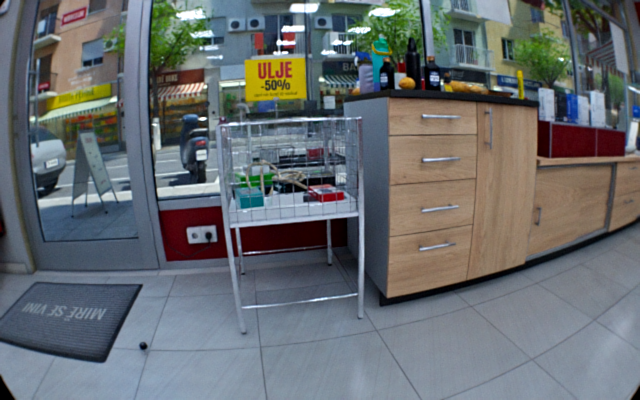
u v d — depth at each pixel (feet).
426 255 4.402
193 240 5.846
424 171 4.137
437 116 3.871
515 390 2.583
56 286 4.726
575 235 5.293
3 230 4.671
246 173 4.683
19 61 4.268
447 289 4.883
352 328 4.194
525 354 3.105
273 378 3.258
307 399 2.933
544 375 2.649
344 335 4.049
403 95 3.812
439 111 4.018
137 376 2.999
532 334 3.443
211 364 3.428
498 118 4.230
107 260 5.649
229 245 3.819
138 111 5.271
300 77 5.385
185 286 5.346
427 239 4.352
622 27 7.478
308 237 6.433
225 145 4.460
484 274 4.735
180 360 3.433
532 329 3.545
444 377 3.063
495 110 4.195
